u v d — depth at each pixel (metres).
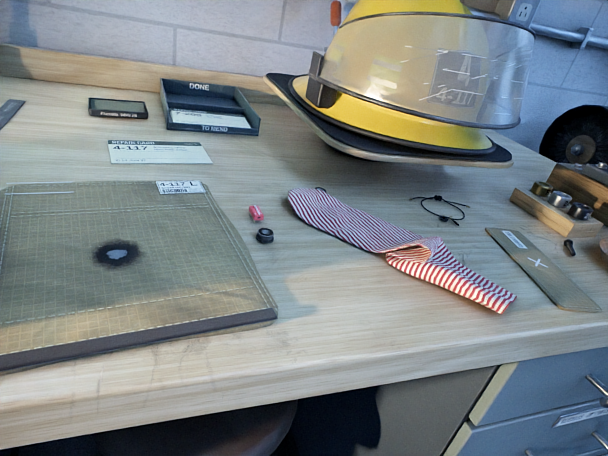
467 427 0.531
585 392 0.572
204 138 0.628
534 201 0.610
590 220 0.578
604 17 1.046
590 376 0.536
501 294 0.407
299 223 0.461
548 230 0.578
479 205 0.608
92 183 0.443
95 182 0.441
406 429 0.647
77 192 0.420
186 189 0.465
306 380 0.302
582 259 0.520
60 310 0.285
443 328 0.354
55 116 0.591
